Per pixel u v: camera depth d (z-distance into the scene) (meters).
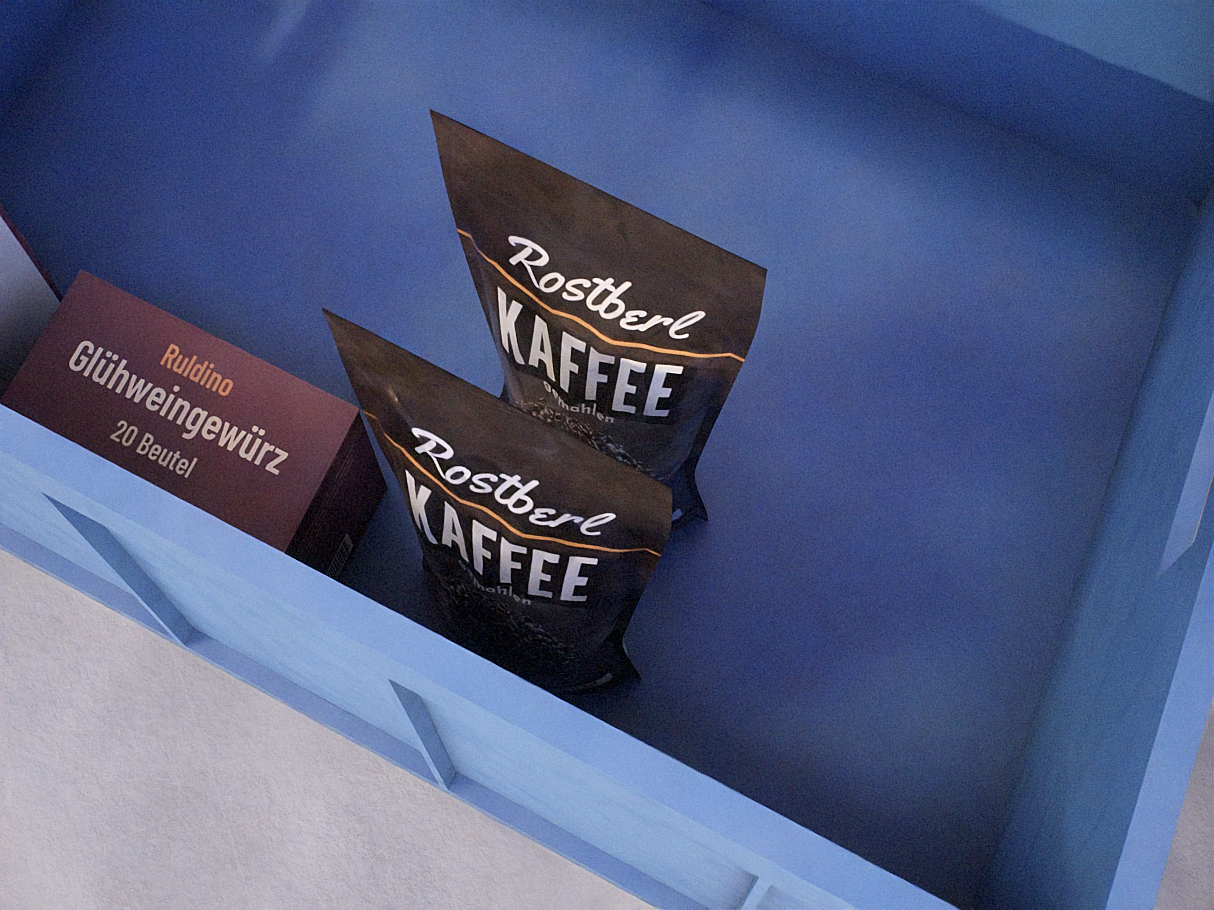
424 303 0.695
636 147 0.723
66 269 0.704
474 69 0.741
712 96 0.733
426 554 0.555
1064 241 0.701
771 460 0.664
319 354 0.686
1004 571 0.644
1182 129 0.664
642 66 0.740
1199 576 0.431
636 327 0.510
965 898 0.596
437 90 0.736
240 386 0.594
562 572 0.509
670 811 0.409
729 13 0.748
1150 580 0.494
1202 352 0.556
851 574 0.644
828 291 0.693
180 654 0.651
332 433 0.586
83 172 0.723
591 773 0.419
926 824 0.606
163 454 0.584
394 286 0.698
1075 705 0.539
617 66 0.740
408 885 0.615
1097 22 0.636
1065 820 0.483
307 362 0.685
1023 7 0.650
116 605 0.636
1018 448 0.664
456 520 0.513
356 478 0.616
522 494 0.481
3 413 0.451
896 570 0.645
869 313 0.689
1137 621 0.490
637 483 0.440
